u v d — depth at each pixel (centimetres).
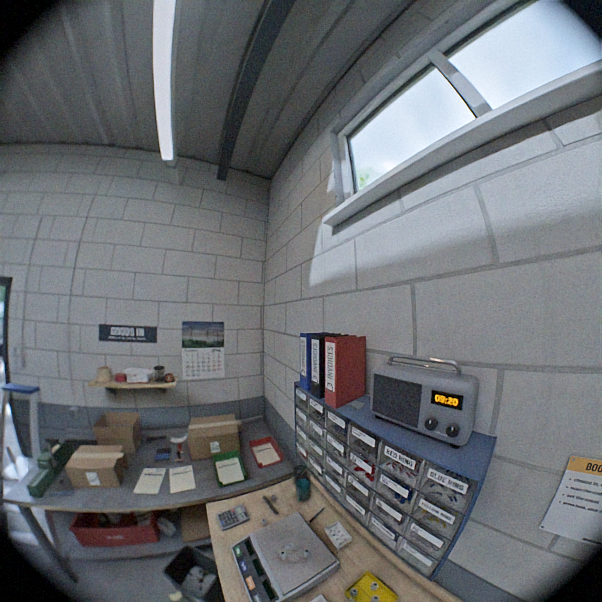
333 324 77.7
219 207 152.3
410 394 33.9
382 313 56.3
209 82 72.1
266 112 104.5
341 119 78.3
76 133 63.0
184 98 78.6
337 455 47.2
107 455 51.3
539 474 12.5
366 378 59.3
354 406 48.7
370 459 35.4
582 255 13.4
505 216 26.3
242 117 91.2
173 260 128.2
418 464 30.4
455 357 35.5
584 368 11.9
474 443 23.6
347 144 85.6
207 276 142.9
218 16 33.6
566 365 15.0
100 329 90.9
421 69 40.8
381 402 39.8
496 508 16.0
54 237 69.6
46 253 65.8
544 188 18.0
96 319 90.1
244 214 165.7
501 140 23.1
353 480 38.0
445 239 39.3
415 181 45.8
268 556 30.1
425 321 43.4
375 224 60.2
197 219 140.8
